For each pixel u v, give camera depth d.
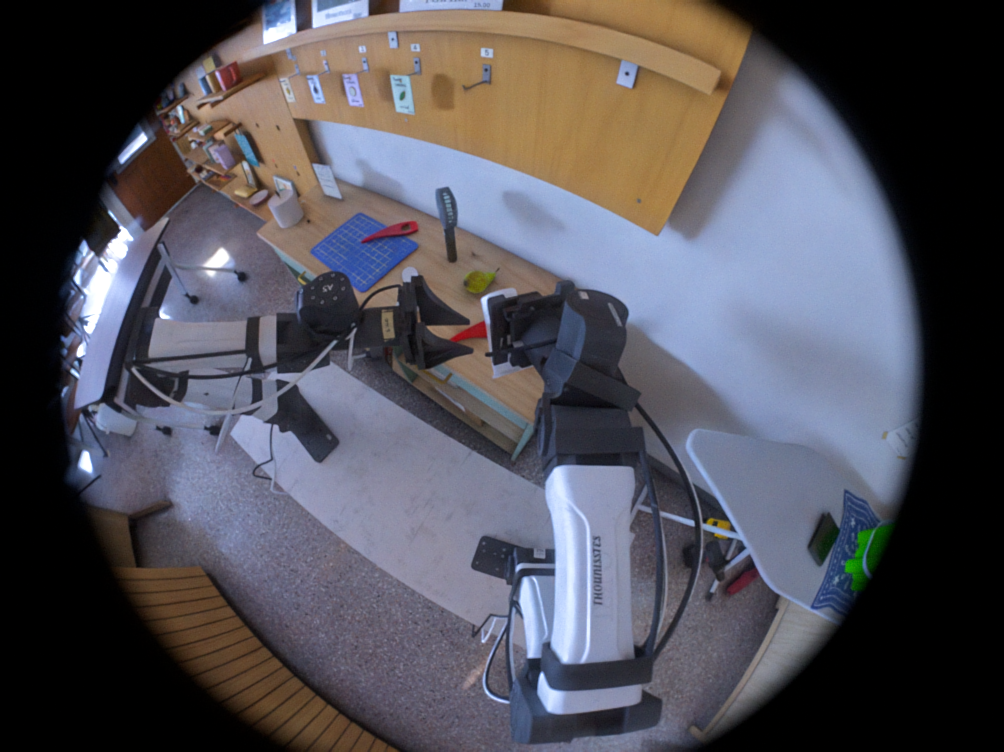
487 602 0.505
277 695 0.683
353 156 0.883
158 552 1.061
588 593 0.174
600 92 0.348
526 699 0.150
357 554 1.215
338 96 0.603
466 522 0.568
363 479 0.595
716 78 0.189
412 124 0.590
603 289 0.766
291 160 1.009
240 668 0.678
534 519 0.572
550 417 0.267
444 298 0.794
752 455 0.555
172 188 2.273
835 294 0.354
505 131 0.498
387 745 0.771
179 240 2.121
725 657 0.951
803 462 0.542
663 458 1.269
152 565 1.013
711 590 1.112
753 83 0.227
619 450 0.226
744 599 1.082
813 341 0.449
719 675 0.906
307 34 0.353
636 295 0.710
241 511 1.245
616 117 0.368
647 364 0.879
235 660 0.698
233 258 1.948
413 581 0.517
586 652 0.150
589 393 0.277
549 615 0.287
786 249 0.381
